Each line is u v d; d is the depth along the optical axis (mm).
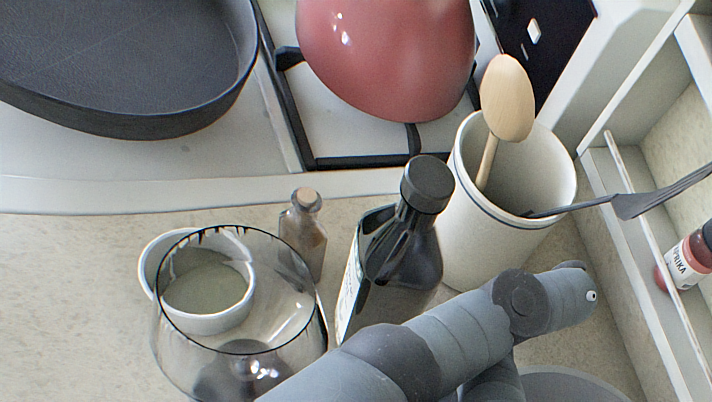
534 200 640
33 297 492
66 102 474
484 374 137
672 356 596
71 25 539
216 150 605
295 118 640
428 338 118
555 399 598
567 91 626
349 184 651
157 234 544
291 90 662
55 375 481
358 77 606
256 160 620
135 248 533
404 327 118
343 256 618
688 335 573
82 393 485
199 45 582
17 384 471
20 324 483
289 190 618
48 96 470
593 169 627
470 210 540
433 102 651
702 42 476
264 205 597
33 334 484
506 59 382
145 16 568
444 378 120
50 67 521
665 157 637
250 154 619
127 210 544
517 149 605
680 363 595
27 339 482
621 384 730
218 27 596
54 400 476
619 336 751
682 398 600
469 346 122
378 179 668
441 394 123
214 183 586
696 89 580
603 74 604
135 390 501
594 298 146
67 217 519
